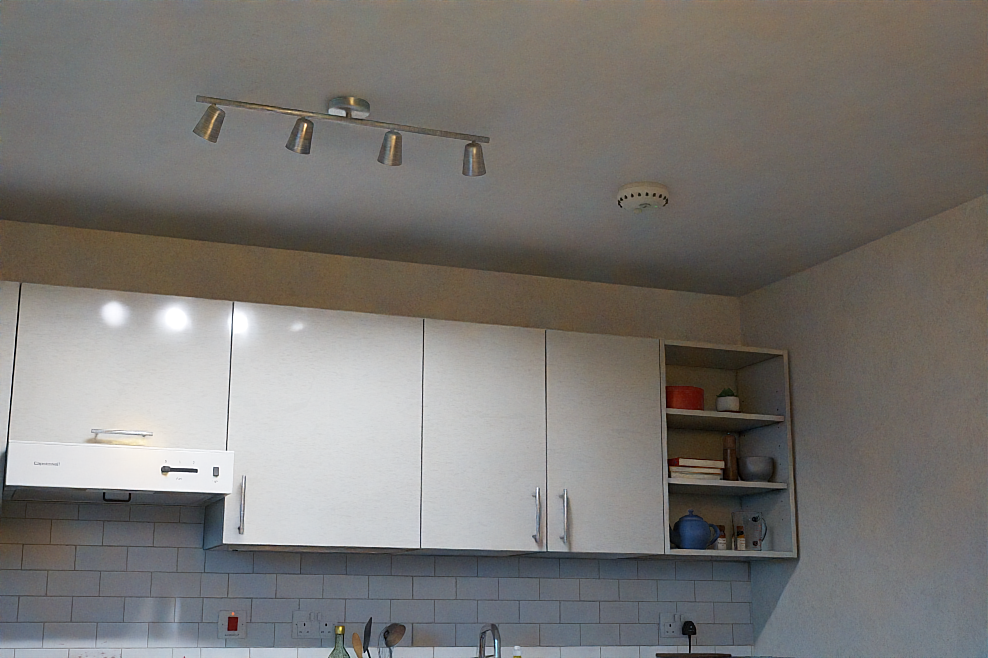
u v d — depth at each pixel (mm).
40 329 3754
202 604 4079
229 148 3485
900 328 4152
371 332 4121
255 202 3930
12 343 3718
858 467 4290
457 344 4220
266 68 2985
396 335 4150
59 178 3721
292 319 4035
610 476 4326
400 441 4083
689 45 2864
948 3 2669
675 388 4547
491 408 4219
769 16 2727
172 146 3471
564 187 3792
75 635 3926
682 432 4818
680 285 4880
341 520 3964
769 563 4715
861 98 3150
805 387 4600
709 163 3594
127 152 3516
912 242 4133
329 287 4450
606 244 4357
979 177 3703
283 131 3365
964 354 3873
